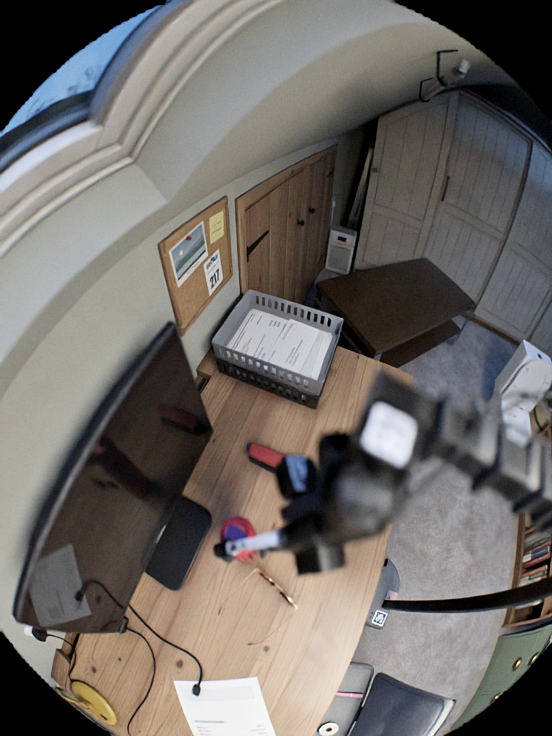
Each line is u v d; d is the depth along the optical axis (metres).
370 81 0.377
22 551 0.301
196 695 0.357
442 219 1.842
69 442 0.442
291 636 0.481
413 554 1.203
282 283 1.532
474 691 0.558
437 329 1.949
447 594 1.045
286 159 1.010
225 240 0.804
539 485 0.160
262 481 0.704
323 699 0.374
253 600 0.531
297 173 1.178
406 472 0.176
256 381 0.843
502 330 2.163
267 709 0.357
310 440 0.775
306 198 1.445
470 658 0.757
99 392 0.507
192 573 0.557
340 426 0.802
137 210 0.361
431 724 0.191
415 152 1.521
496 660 0.629
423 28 0.093
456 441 0.194
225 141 0.326
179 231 0.581
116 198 0.331
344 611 0.515
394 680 0.462
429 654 0.851
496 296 1.992
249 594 0.539
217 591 0.537
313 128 0.701
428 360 1.978
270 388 0.840
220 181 0.592
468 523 1.268
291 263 1.577
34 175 0.165
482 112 0.976
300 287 1.971
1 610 0.162
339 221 2.823
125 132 0.270
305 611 0.518
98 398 0.507
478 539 1.201
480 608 0.383
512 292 1.864
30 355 0.310
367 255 2.369
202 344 0.901
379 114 1.443
